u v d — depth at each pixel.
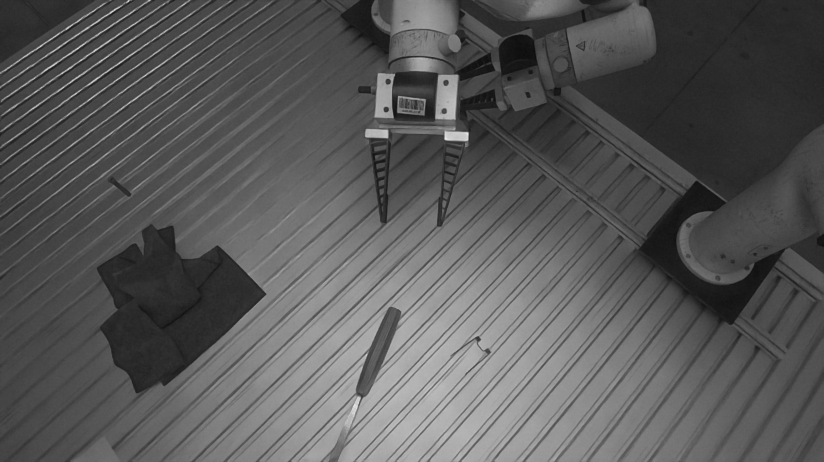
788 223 0.588
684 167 1.731
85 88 0.939
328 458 0.704
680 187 0.823
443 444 0.699
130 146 0.885
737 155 1.749
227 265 0.797
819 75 1.882
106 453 0.695
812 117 1.809
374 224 0.825
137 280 0.760
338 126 0.898
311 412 0.727
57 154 0.881
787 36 1.955
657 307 0.769
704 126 1.795
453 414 0.713
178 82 0.937
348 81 0.942
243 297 0.778
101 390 0.728
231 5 1.009
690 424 0.704
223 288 0.783
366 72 0.941
